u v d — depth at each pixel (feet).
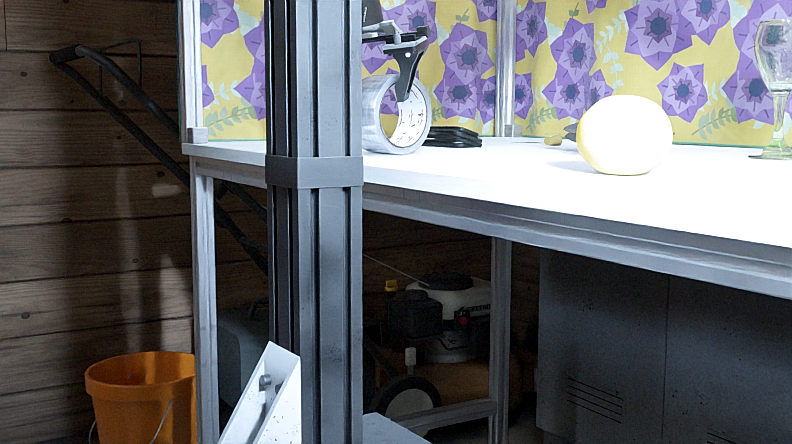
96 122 7.078
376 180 2.970
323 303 2.345
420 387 6.865
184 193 7.526
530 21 5.871
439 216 2.704
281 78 2.305
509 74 5.932
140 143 7.282
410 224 8.779
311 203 2.327
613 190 2.079
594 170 2.752
